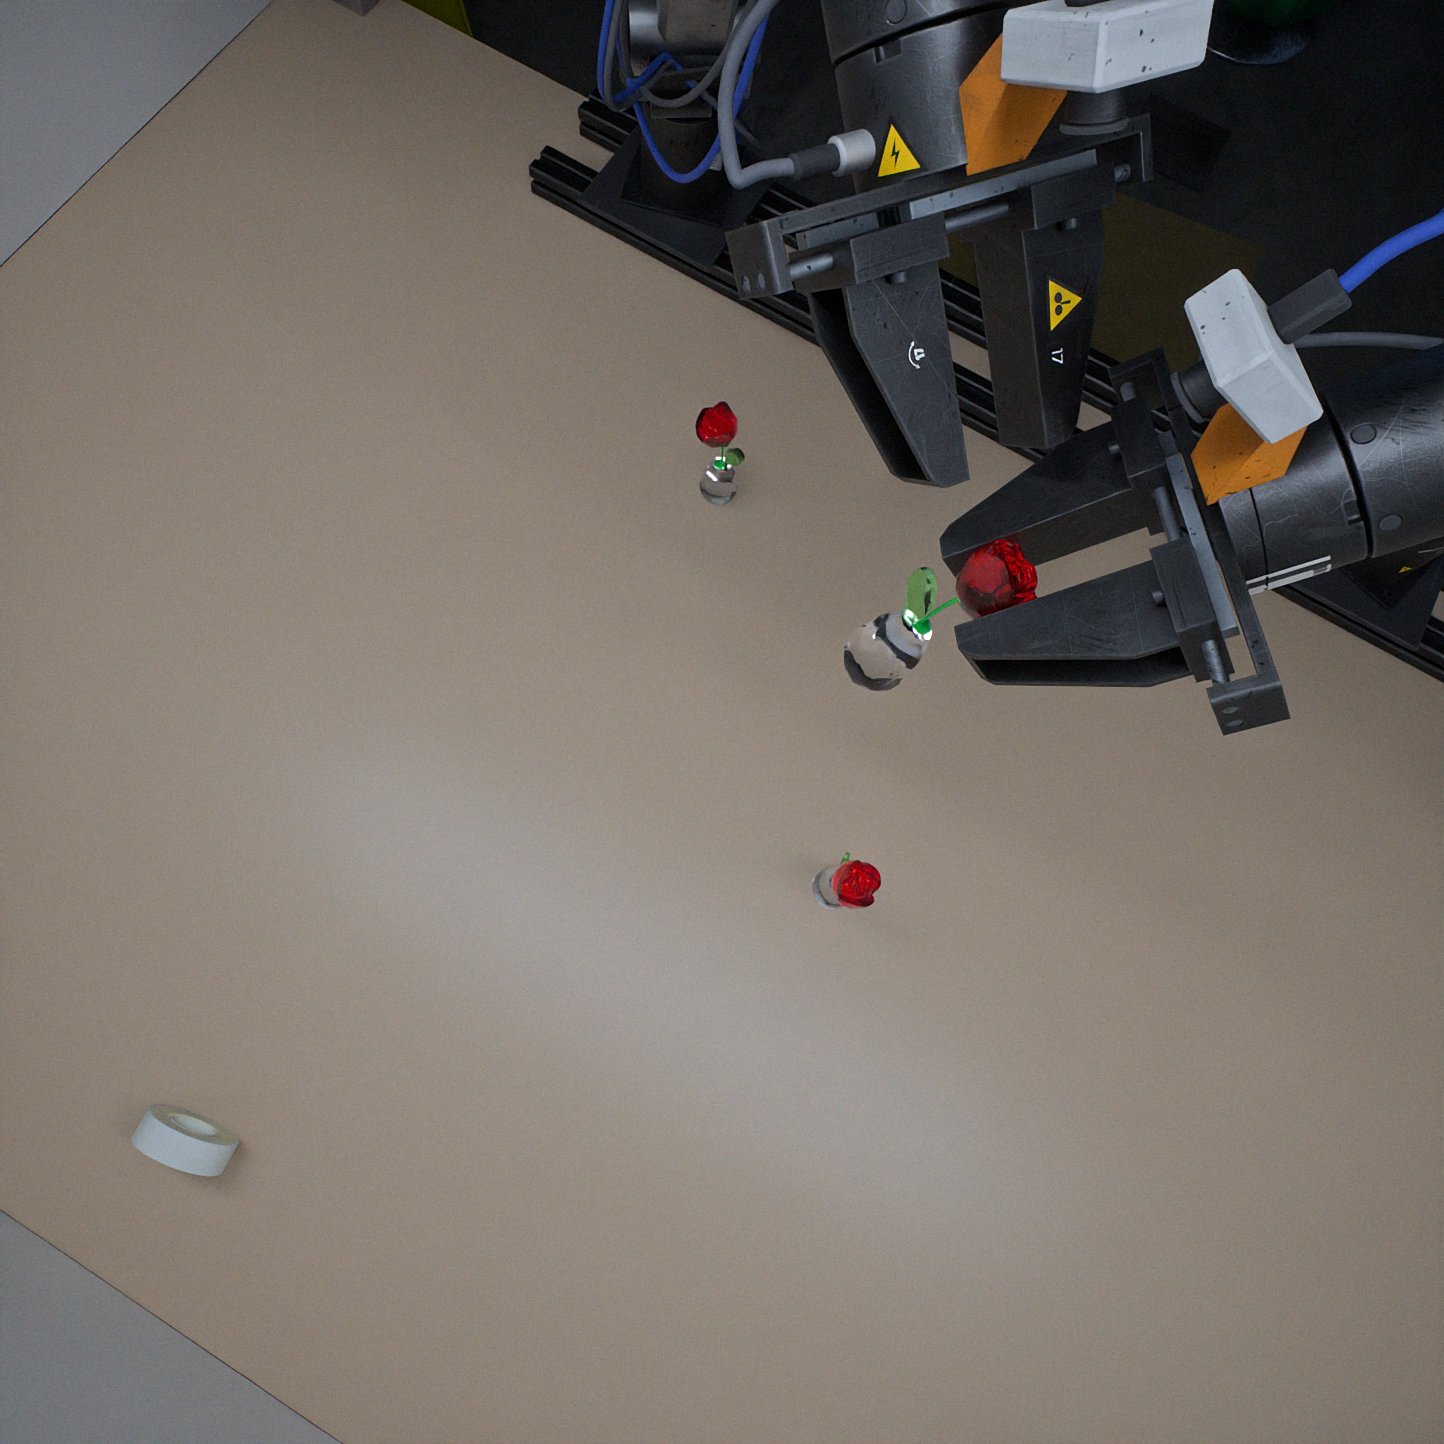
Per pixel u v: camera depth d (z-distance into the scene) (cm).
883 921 73.6
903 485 84.2
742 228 30.0
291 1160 66.4
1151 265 192.1
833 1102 69.8
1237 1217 69.4
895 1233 67.6
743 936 72.6
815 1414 64.3
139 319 83.8
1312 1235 69.4
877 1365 65.3
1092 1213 68.8
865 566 81.8
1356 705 81.2
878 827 75.6
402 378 83.9
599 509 81.6
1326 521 31.5
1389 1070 73.0
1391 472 30.4
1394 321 192.7
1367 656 82.6
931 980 72.6
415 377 84.0
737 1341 65.2
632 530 81.3
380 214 88.4
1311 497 31.4
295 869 71.8
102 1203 64.9
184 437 81.0
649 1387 64.1
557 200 89.1
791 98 198.4
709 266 84.9
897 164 30.2
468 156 90.9
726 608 79.9
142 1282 63.8
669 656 78.4
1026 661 37.9
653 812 74.8
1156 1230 68.8
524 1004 70.2
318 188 88.8
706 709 77.4
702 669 78.3
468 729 75.6
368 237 87.7
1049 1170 69.5
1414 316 193.4
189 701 74.8
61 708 74.0
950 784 77.0
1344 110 207.6
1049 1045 71.9
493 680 76.9
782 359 87.0
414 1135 67.3
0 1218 63.5
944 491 84.3
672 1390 64.1
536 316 86.5
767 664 78.8
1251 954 74.8
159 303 84.3
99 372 82.1
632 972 71.4
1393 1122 72.0
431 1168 66.8
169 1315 63.4
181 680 75.2
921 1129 69.7
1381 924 76.1
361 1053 68.6
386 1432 62.4
